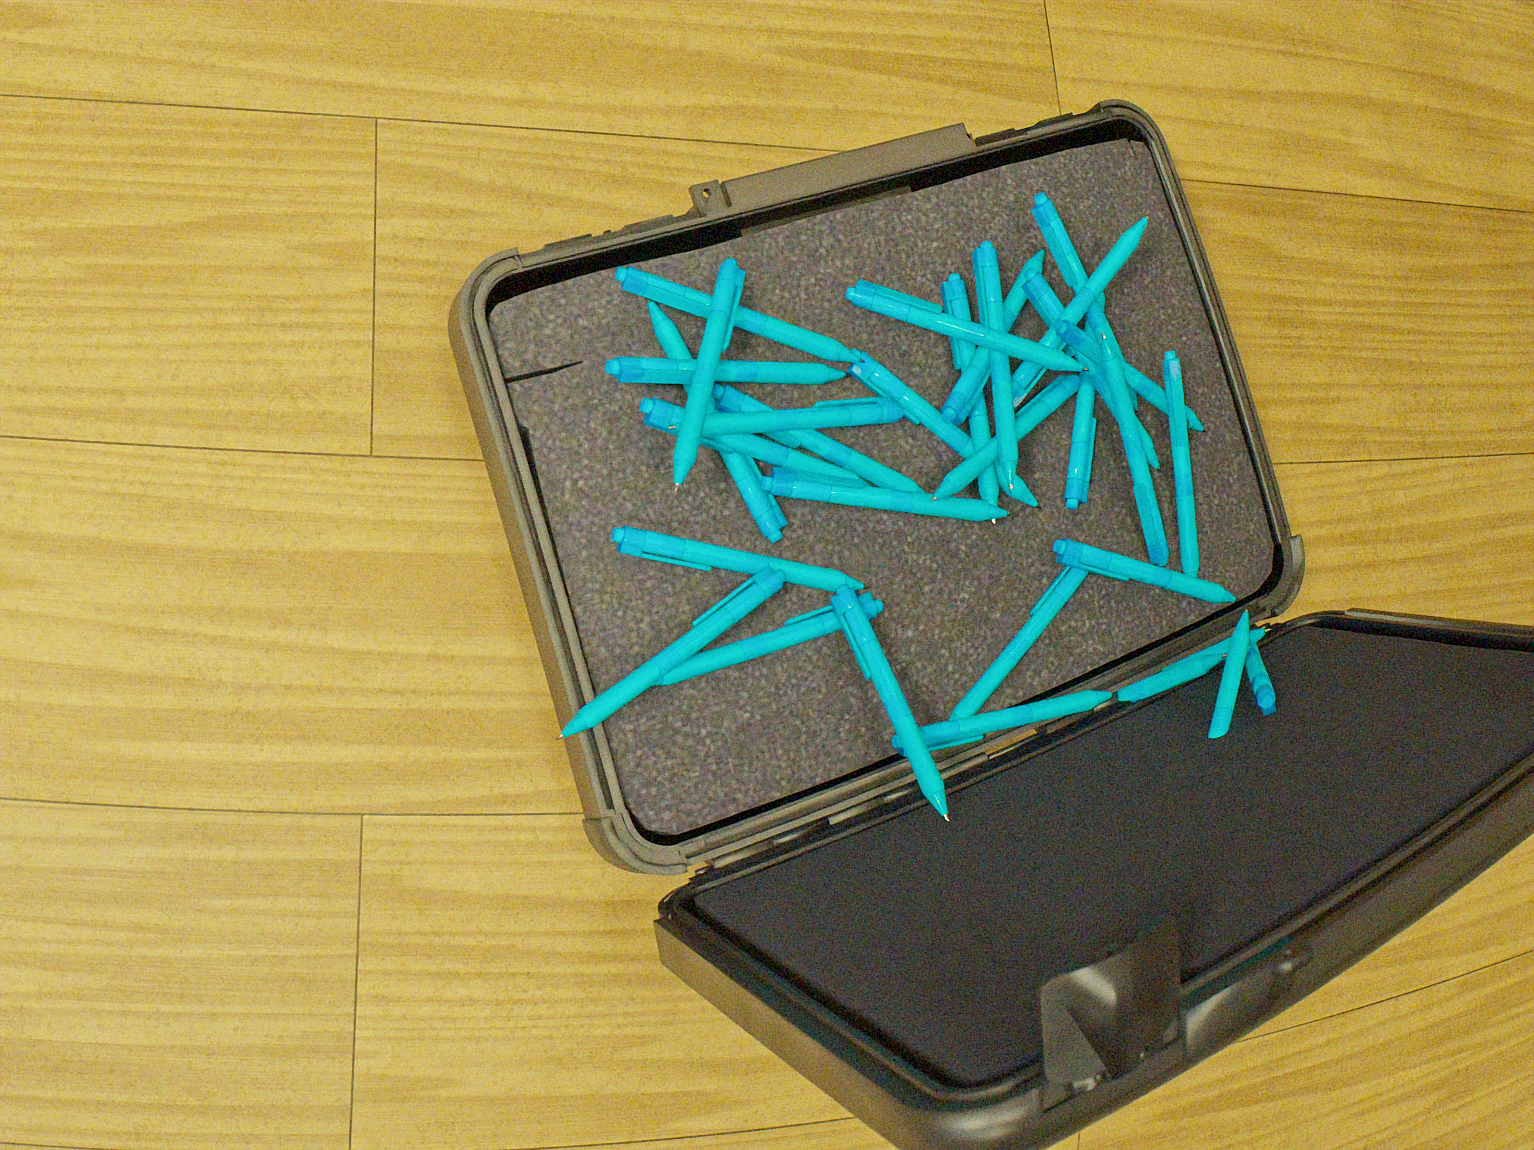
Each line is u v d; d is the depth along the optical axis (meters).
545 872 0.871
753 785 0.821
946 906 0.667
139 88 0.993
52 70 0.991
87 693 0.883
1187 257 0.939
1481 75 1.102
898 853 0.747
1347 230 1.042
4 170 0.970
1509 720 0.590
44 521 0.910
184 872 0.857
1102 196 0.945
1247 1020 0.489
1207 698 0.795
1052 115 1.044
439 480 0.936
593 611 0.844
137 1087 0.816
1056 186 0.944
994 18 1.062
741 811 0.817
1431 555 0.970
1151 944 0.483
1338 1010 0.862
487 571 0.922
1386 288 1.031
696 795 0.818
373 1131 0.817
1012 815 0.743
